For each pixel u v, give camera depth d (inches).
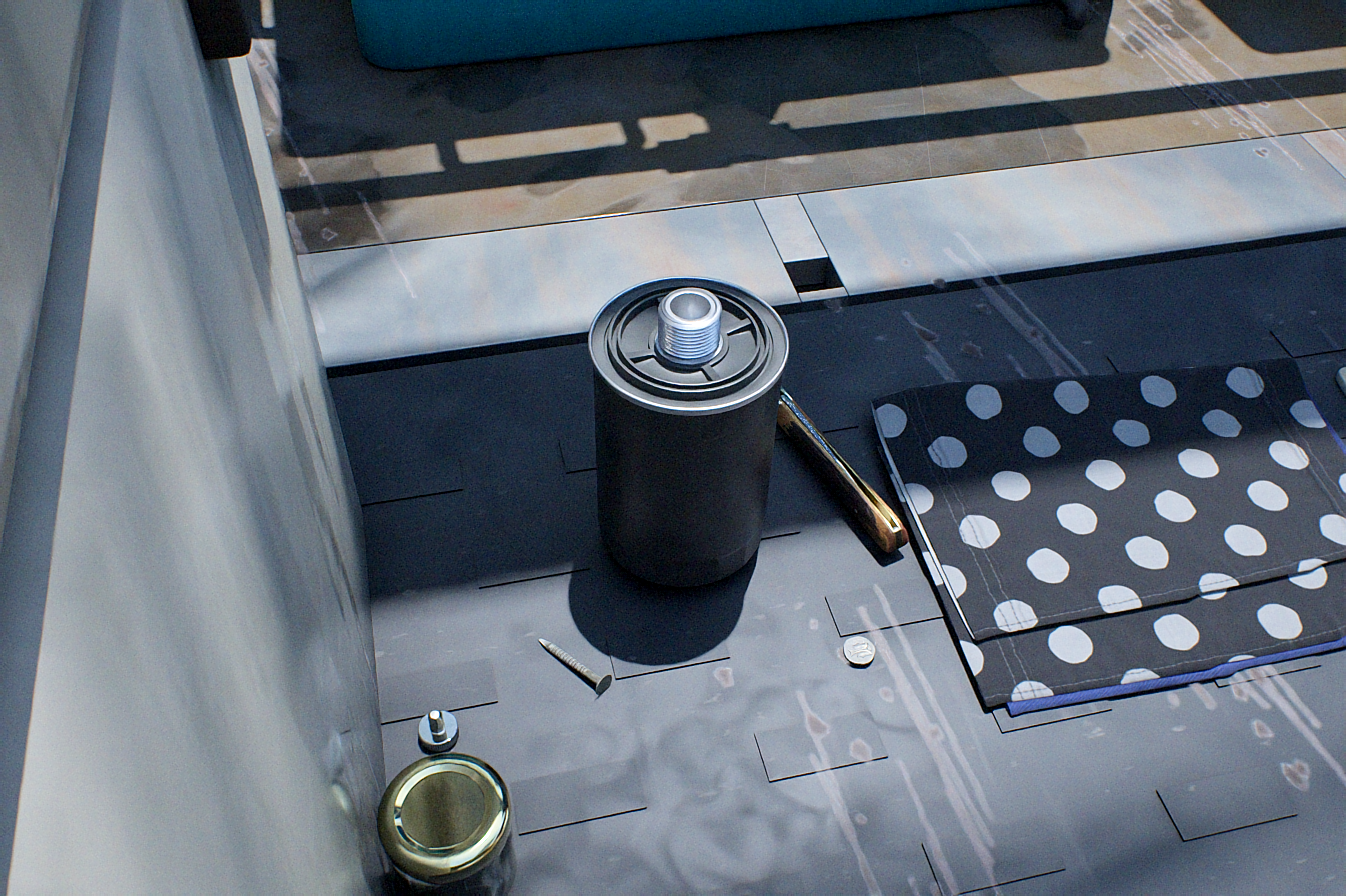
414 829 16.36
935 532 22.22
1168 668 20.52
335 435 19.55
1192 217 29.64
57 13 7.01
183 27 11.25
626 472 19.46
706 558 20.65
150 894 6.11
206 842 7.37
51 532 5.99
